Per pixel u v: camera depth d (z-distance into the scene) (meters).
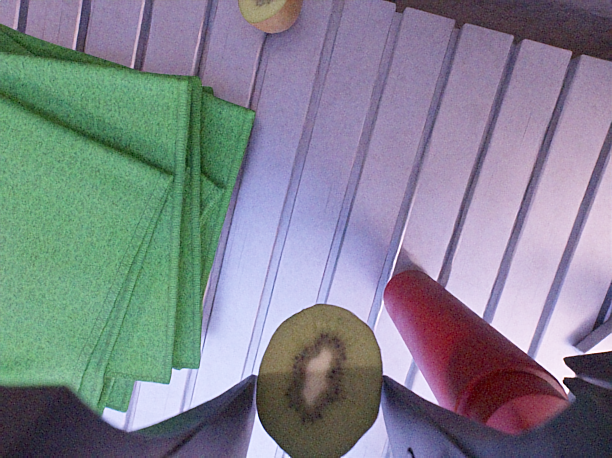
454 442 0.071
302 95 0.288
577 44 0.367
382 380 0.124
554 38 0.366
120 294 0.254
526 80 0.284
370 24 0.280
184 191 0.259
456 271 0.307
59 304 0.251
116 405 0.293
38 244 0.244
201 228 0.281
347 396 0.123
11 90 0.233
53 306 0.251
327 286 0.322
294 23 0.280
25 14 0.289
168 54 0.285
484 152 0.298
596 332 0.307
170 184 0.241
